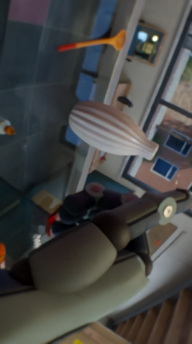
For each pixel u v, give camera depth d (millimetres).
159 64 1846
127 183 2754
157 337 2619
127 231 76
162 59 1804
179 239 2658
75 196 106
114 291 67
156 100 2088
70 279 61
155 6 1542
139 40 1681
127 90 2068
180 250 2785
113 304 67
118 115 336
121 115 337
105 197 110
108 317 5321
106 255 69
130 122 335
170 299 3276
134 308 4278
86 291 63
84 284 63
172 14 1510
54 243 70
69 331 58
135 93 2135
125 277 71
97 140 351
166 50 1736
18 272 63
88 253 66
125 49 417
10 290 55
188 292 2866
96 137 345
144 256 83
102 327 1329
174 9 1472
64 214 112
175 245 2742
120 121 330
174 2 1431
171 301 3243
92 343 1204
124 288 70
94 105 349
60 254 65
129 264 76
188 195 98
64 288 60
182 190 100
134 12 346
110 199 109
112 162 2726
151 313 3503
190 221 2488
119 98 1907
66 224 120
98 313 64
